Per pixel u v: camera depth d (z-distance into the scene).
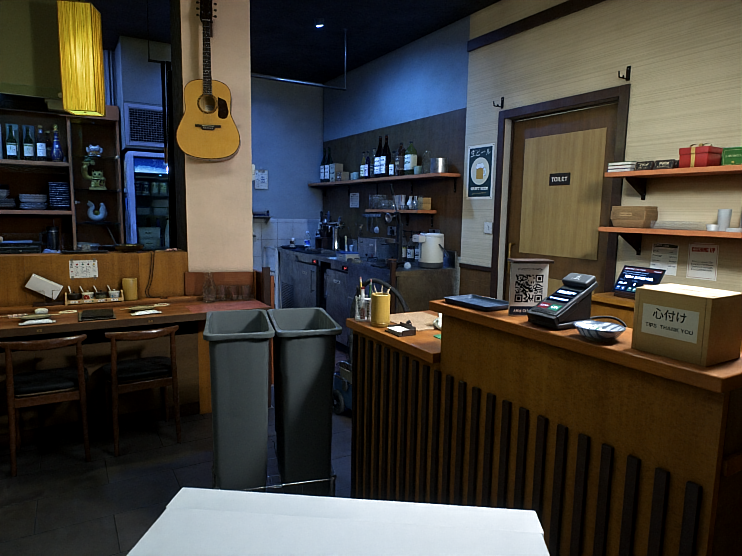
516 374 1.390
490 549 0.770
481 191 4.068
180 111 3.486
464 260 4.286
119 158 5.066
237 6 3.400
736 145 2.521
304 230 6.490
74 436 3.106
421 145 4.713
